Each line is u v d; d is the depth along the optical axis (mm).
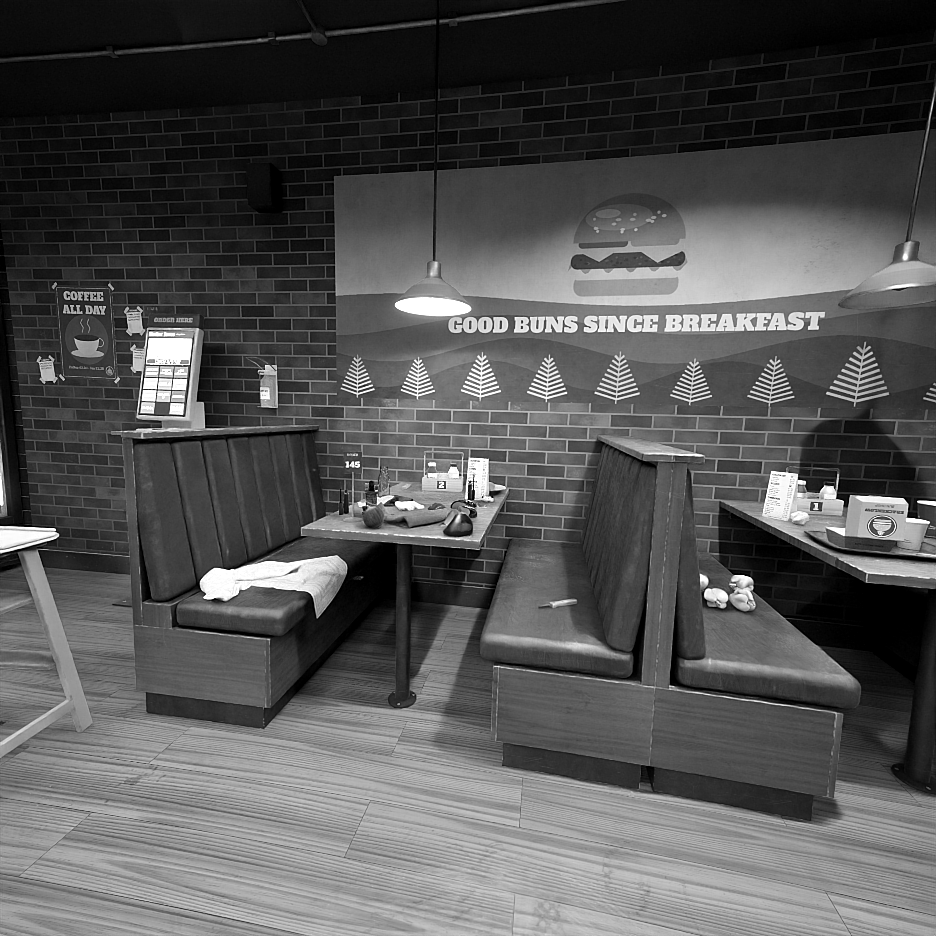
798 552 2467
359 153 2623
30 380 3181
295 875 1193
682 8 2011
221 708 1733
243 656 1667
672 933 1093
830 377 2346
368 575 2536
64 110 2861
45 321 3106
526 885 1182
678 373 2464
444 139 2535
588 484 2614
